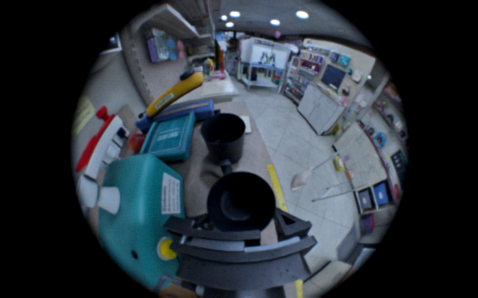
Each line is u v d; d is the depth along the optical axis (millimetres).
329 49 600
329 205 816
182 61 629
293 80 2067
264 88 2845
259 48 1933
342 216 649
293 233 53
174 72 532
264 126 1619
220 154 168
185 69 763
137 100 263
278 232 69
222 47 1671
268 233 132
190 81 183
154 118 246
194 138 257
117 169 58
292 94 2372
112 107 115
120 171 59
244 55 1916
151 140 189
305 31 772
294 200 926
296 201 916
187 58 722
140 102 291
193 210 152
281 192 183
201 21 358
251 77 2493
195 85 200
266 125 1639
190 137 200
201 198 169
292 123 1757
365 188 601
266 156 236
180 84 182
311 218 760
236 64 2614
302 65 1498
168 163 206
